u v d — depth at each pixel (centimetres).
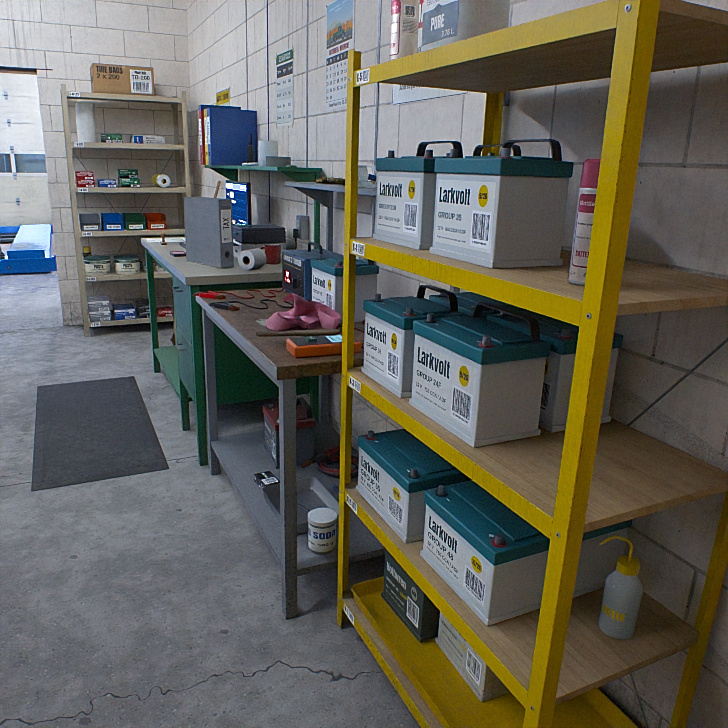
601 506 106.8
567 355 132.6
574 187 152.7
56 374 428.5
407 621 183.5
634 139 82.7
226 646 190.8
